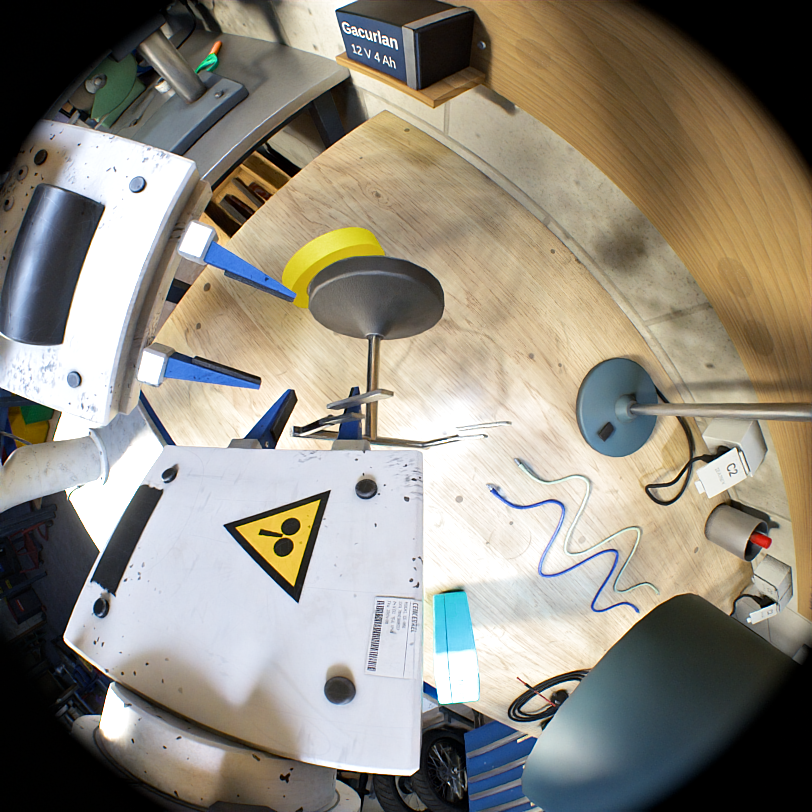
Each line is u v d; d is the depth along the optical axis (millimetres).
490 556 403
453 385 392
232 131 318
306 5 184
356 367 399
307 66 303
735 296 168
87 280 64
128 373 92
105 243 63
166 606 53
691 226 165
